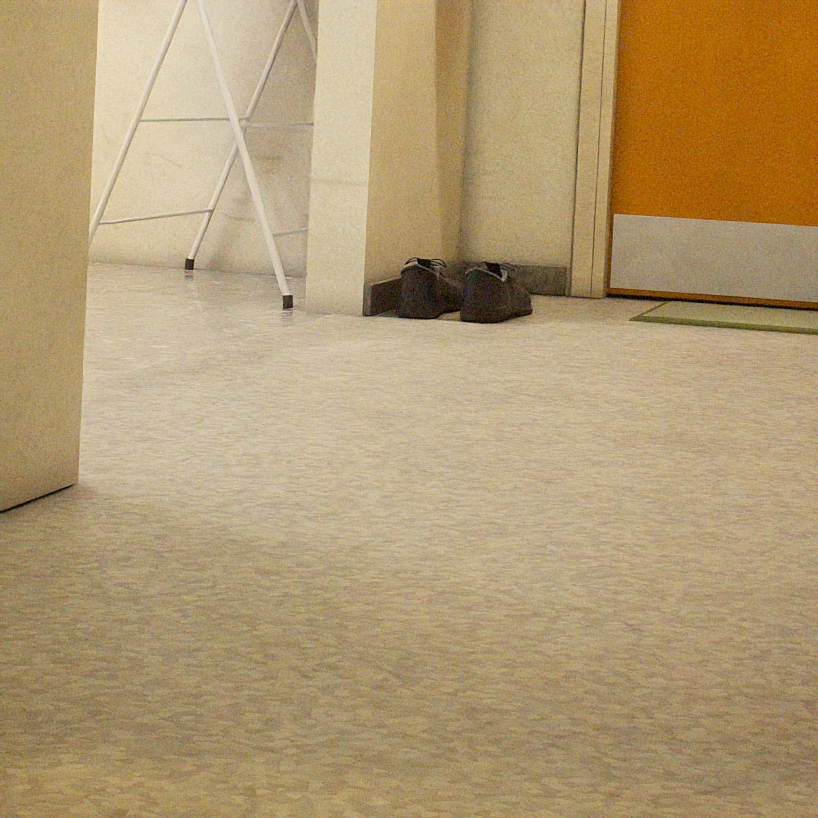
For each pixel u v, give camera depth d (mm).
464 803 1350
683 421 2936
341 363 3353
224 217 4771
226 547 2035
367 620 1789
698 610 1878
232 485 2337
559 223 4579
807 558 2109
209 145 4776
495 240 4616
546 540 2134
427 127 4349
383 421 2815
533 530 2179
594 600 1896
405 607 1839
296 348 3507
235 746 1442
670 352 3691
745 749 1489
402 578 1944
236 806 1325
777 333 4059
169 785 1357
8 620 1735
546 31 4576
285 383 3112
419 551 2058
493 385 3193
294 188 4728
